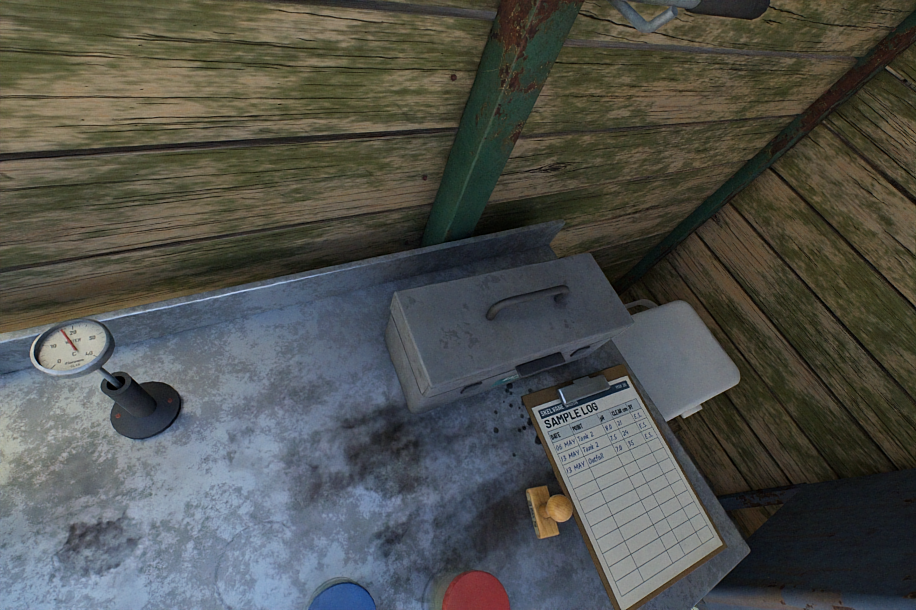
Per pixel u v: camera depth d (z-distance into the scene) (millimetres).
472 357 524
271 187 525
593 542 571
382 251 761
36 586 403
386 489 536
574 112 661
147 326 526
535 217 914
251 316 607
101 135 388
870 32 863
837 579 751
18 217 418
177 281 594
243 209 535
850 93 1001
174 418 507
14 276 473
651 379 936
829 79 968
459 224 679
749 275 1327
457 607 396
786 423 1338
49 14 303
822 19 745
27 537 419
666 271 1582
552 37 441
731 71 759
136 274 550
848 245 1099
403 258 659
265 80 410
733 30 661
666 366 969
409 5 426
